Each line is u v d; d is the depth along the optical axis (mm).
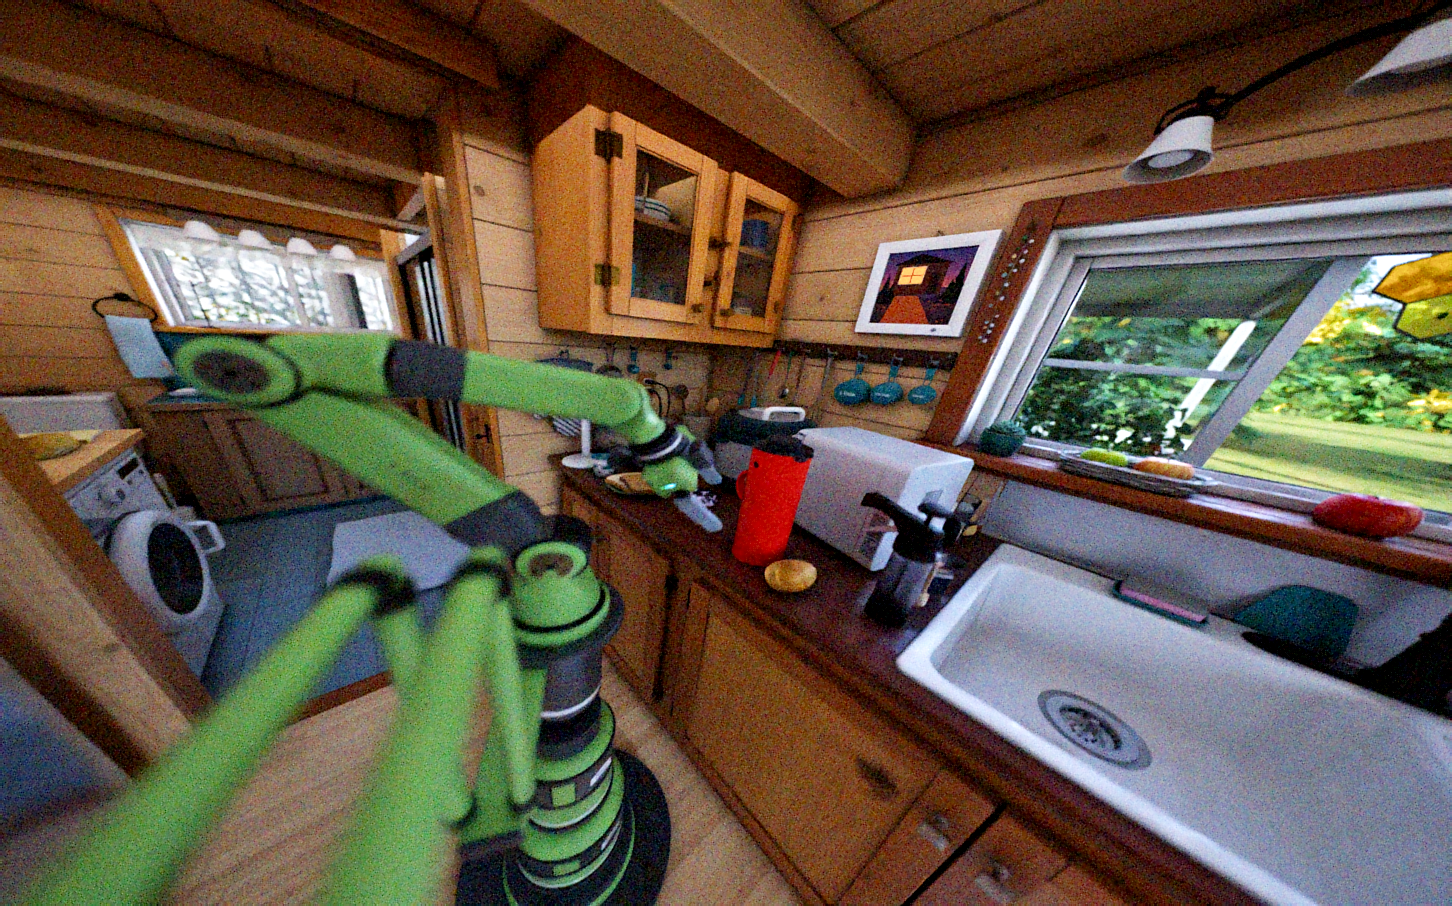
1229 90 559
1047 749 395
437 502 374
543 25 643
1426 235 541
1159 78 600
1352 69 493
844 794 613
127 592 818
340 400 317
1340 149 509
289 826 838
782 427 921
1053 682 680
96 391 1771
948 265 836
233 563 1653
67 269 1603
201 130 1163
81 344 1696
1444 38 384
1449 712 479
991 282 790
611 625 493
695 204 836
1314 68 510
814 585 650
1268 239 609
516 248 918
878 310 963
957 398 879
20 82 974
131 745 812
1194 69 576
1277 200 541
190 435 1731
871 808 577
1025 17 552
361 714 1083
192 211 1732
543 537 419
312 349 295
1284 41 521
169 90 777
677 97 738
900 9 556
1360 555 534
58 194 1525
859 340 1034
